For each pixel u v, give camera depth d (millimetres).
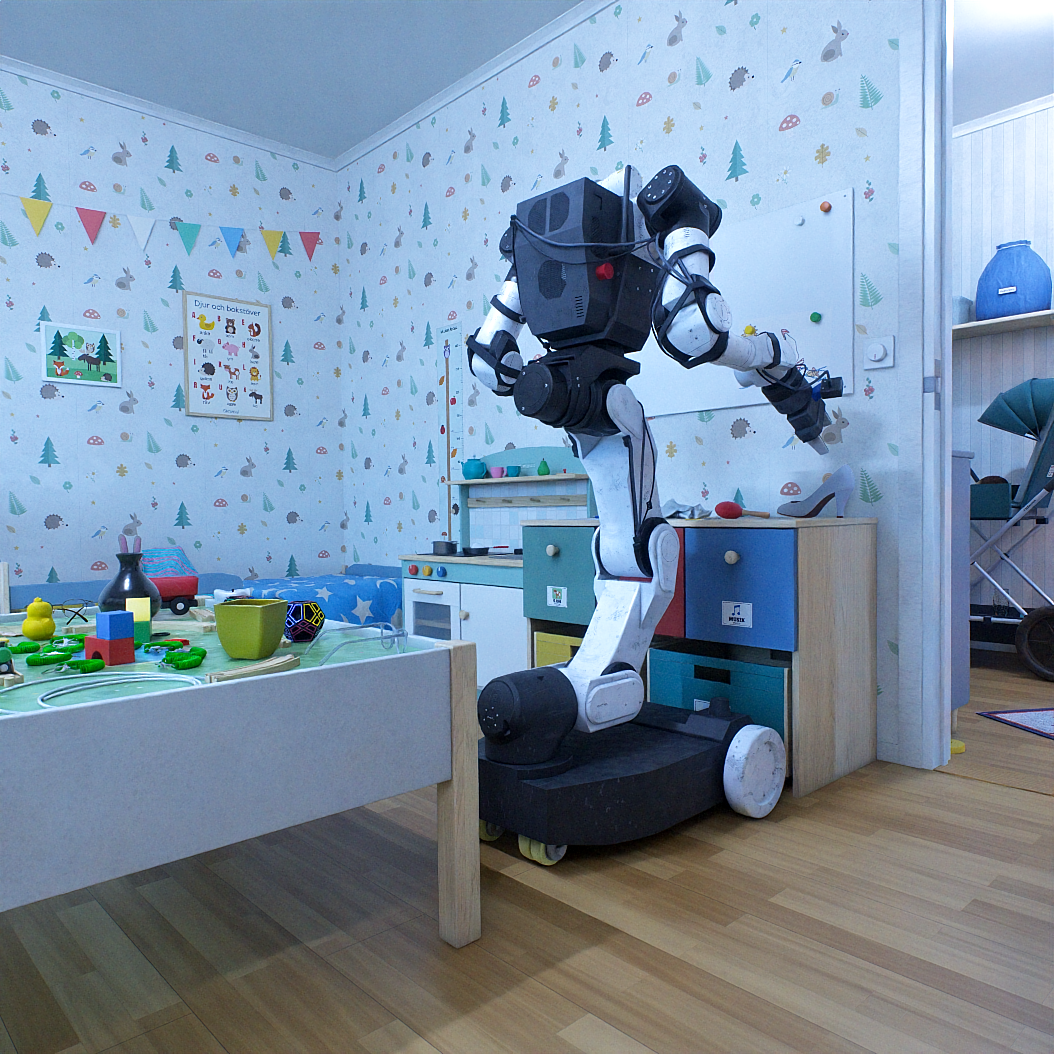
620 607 1873
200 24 2982
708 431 2597
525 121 3167
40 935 1349
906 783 2028
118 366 3488
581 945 1296
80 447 3406
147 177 3571
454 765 1279
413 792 2011
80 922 1390
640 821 1613
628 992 1168
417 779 1237
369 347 4027
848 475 2083
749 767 1763
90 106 3414
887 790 1980
